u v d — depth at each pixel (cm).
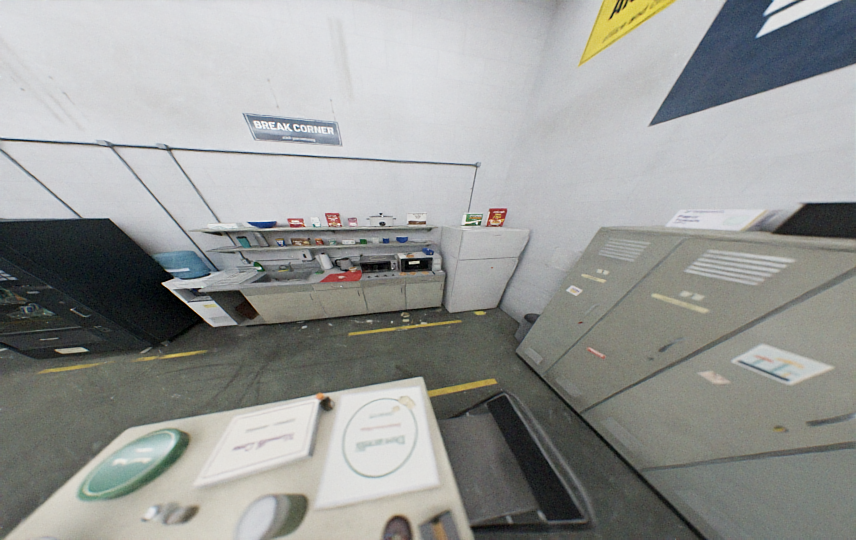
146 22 111.8
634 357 87.9
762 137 74.1
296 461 62.6
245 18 117.4
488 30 140.1
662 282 75.5
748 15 73.2
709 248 63.7
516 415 77.2
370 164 179.7
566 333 119.9
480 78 156.1
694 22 84.8
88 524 50.2
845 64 60.0
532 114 169.8
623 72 109.2
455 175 201.1
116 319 153.3
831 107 62.6
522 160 187.9
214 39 120.0
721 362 64.7
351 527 49.9
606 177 124.2
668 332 75.9
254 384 146.5
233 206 179.8
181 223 180.4
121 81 123.2
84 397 135.9
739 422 63.0
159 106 132.8
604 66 116.9
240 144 153.3
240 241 186.2
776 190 73.0
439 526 47.8
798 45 65.8
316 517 51.5
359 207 202.9
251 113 143.5
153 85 126.6
